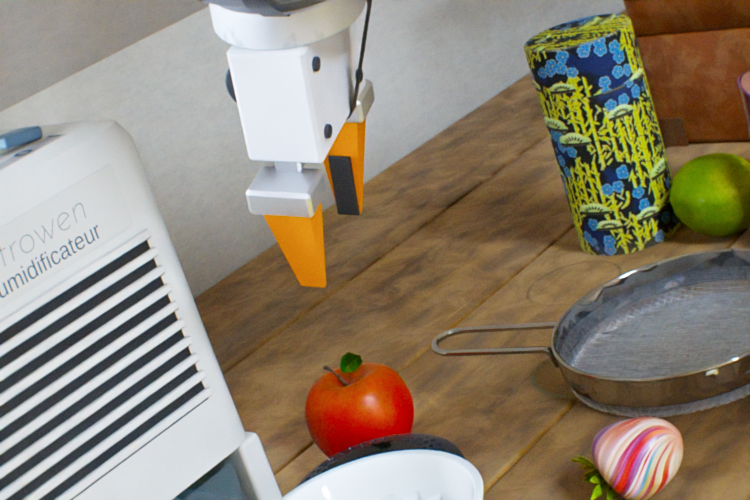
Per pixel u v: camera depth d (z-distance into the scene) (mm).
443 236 1155
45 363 622
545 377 873
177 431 678
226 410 701
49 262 624
